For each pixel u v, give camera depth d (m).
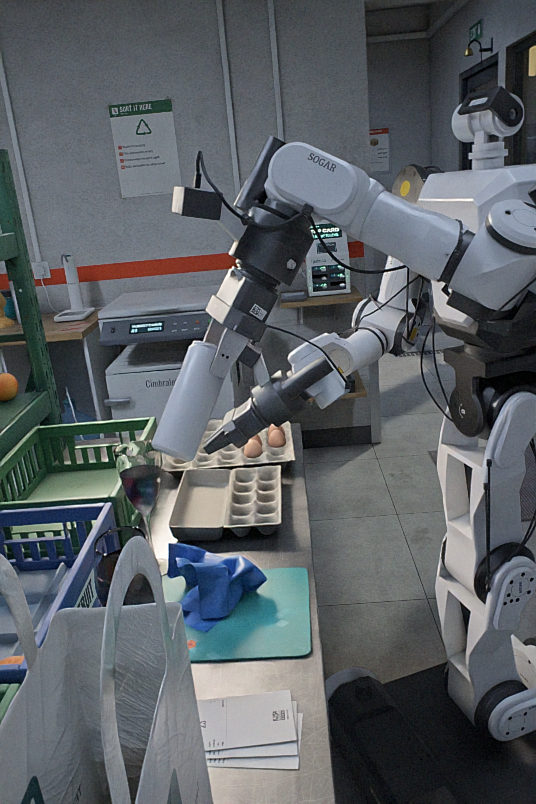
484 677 1.369
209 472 1.411
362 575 2.405
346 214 0.737
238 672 0.869
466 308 0.771
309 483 3.168
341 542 2.634
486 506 1.180
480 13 4.725
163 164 3.099
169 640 0.525
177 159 3.090
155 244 3.225
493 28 4.483
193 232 3.203
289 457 1.465
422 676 1.672
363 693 1.554
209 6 2.877
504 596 1.246
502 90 0.986
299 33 2.908
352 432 3.542
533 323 1.082
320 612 2.223
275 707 0.798
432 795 1.304
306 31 2.905
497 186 0.982
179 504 1.296
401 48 6.288
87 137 3.064
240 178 3.117
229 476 1.406
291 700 0.813
